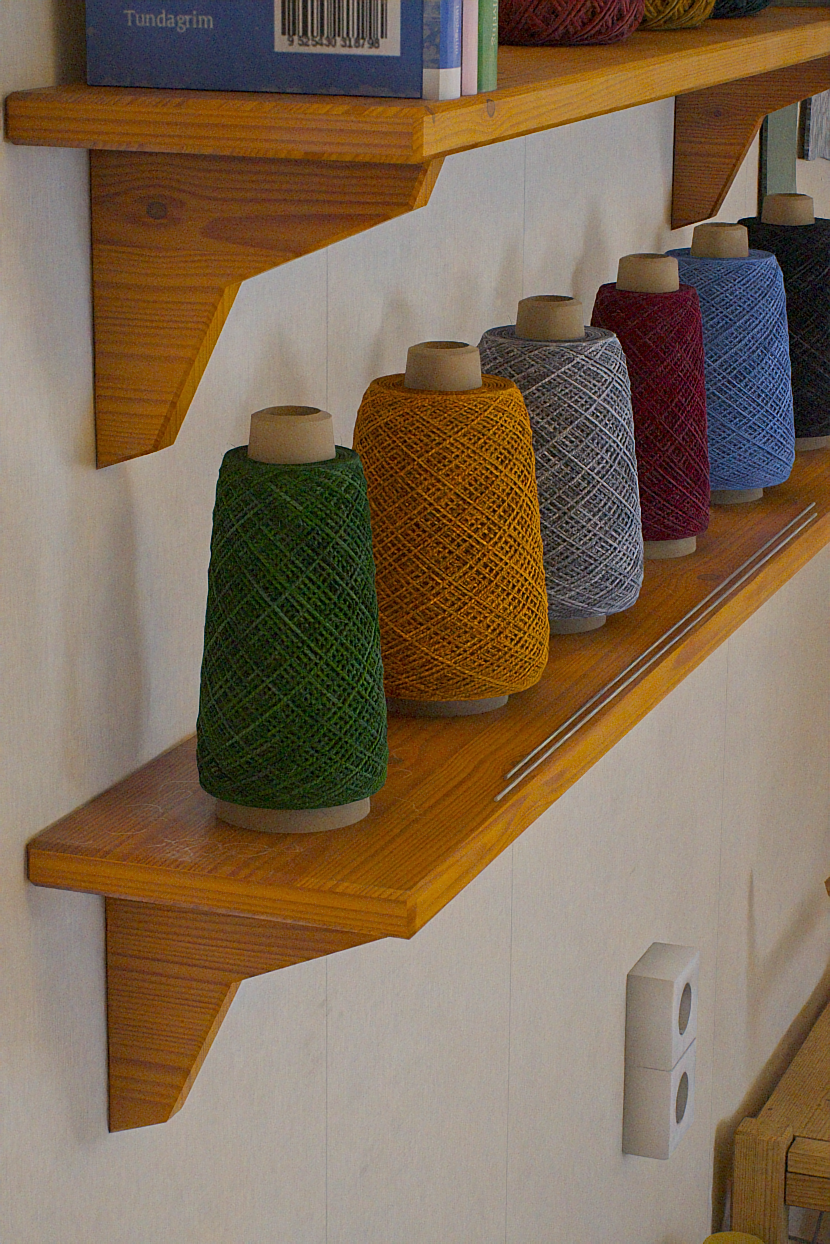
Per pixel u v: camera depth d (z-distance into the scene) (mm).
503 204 1655
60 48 1134
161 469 1258
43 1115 1212
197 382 1188
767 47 1503
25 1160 1201
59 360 1158
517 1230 1885
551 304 1464
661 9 1512
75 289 1165
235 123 1062
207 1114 1378
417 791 1236
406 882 1126
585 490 1459
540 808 1258
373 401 1323
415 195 1119
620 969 2063
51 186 1138
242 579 1162
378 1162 1615
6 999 1170
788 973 2613
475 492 1309
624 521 1478
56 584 1175
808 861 2648
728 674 2284
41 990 1199
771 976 2546
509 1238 1869
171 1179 1345
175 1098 1258
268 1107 1451
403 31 1073
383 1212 1632
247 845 1166
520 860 1811
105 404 1188
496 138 1117
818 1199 2378
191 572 1299
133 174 1158
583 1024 1986
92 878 1162
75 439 1178
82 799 1217
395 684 1326
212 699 1179
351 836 1178
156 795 1228
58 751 1192
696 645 1488
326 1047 1520
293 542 1151
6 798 1153
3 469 1123
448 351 1320
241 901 1140
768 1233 2395
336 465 1155
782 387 1785
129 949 1247
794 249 1919
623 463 1474
